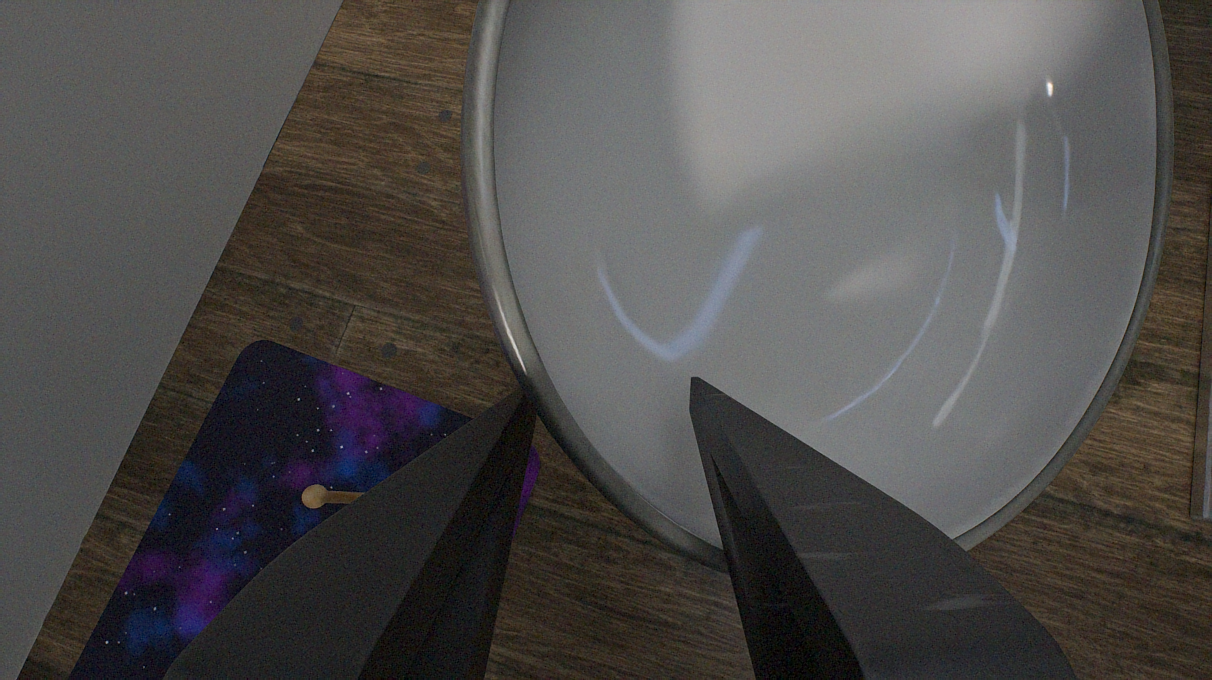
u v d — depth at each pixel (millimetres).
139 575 420
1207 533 358
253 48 468
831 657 63
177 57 412
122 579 421
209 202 465
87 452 421
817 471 87
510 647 384
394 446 425
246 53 463
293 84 514
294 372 449
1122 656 346
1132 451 374
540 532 401
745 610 99
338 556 73
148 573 420
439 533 78
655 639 376
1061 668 55
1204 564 354
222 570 415
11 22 321
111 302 411
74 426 408
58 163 359
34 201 352
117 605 416
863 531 73
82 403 409
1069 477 374
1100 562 360
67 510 418
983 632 58
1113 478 371
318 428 435
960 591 63
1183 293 396
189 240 456
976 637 57
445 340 445
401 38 526
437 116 500
